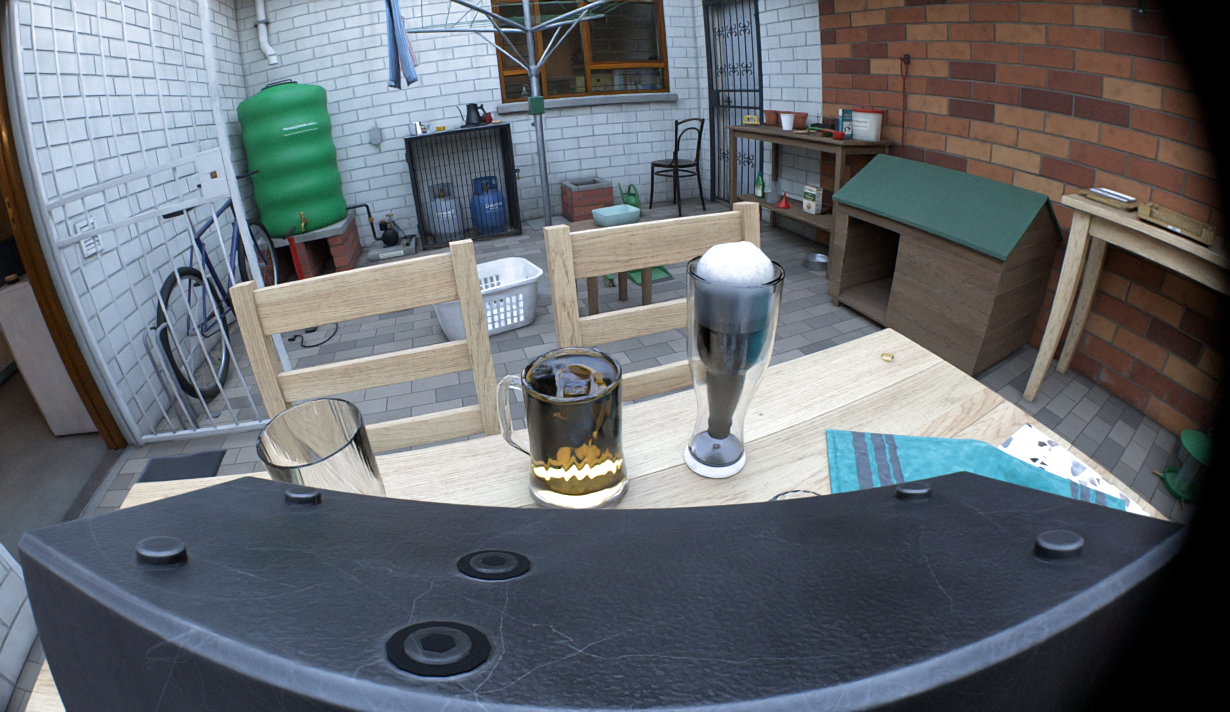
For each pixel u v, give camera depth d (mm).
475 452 538
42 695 184
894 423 469
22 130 1057
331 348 2403
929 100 1930
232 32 3108
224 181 1339
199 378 2196
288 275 3670
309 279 667
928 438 426
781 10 2868
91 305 1454
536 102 2420
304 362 2281
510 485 484
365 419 1798
